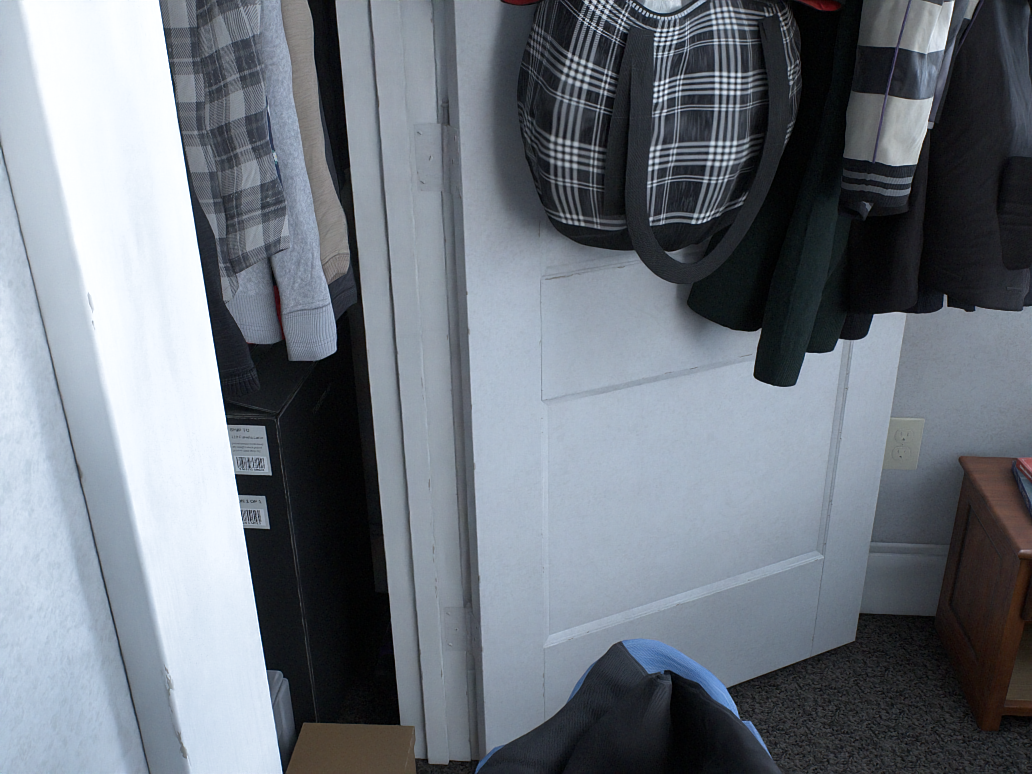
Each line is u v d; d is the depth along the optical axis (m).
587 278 1.404
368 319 1.407
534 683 1.666
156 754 0.503
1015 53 1.308
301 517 1.599
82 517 0.440
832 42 1.231
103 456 0.429
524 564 1.557
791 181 1.289
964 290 1.335
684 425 1.600
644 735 0.271
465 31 1.196
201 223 0.853
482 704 1.643
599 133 1.093
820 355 1.670
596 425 1.523
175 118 0.473
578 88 1.074
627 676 0.297
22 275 0.391
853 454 1.788
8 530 0.386
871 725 1.813
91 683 0.451
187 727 0.503
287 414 1.517
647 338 1.490
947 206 1.319
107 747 0.467
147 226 0.447
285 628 1.645
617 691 0.292
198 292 0.504
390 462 1.504
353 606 1.941
